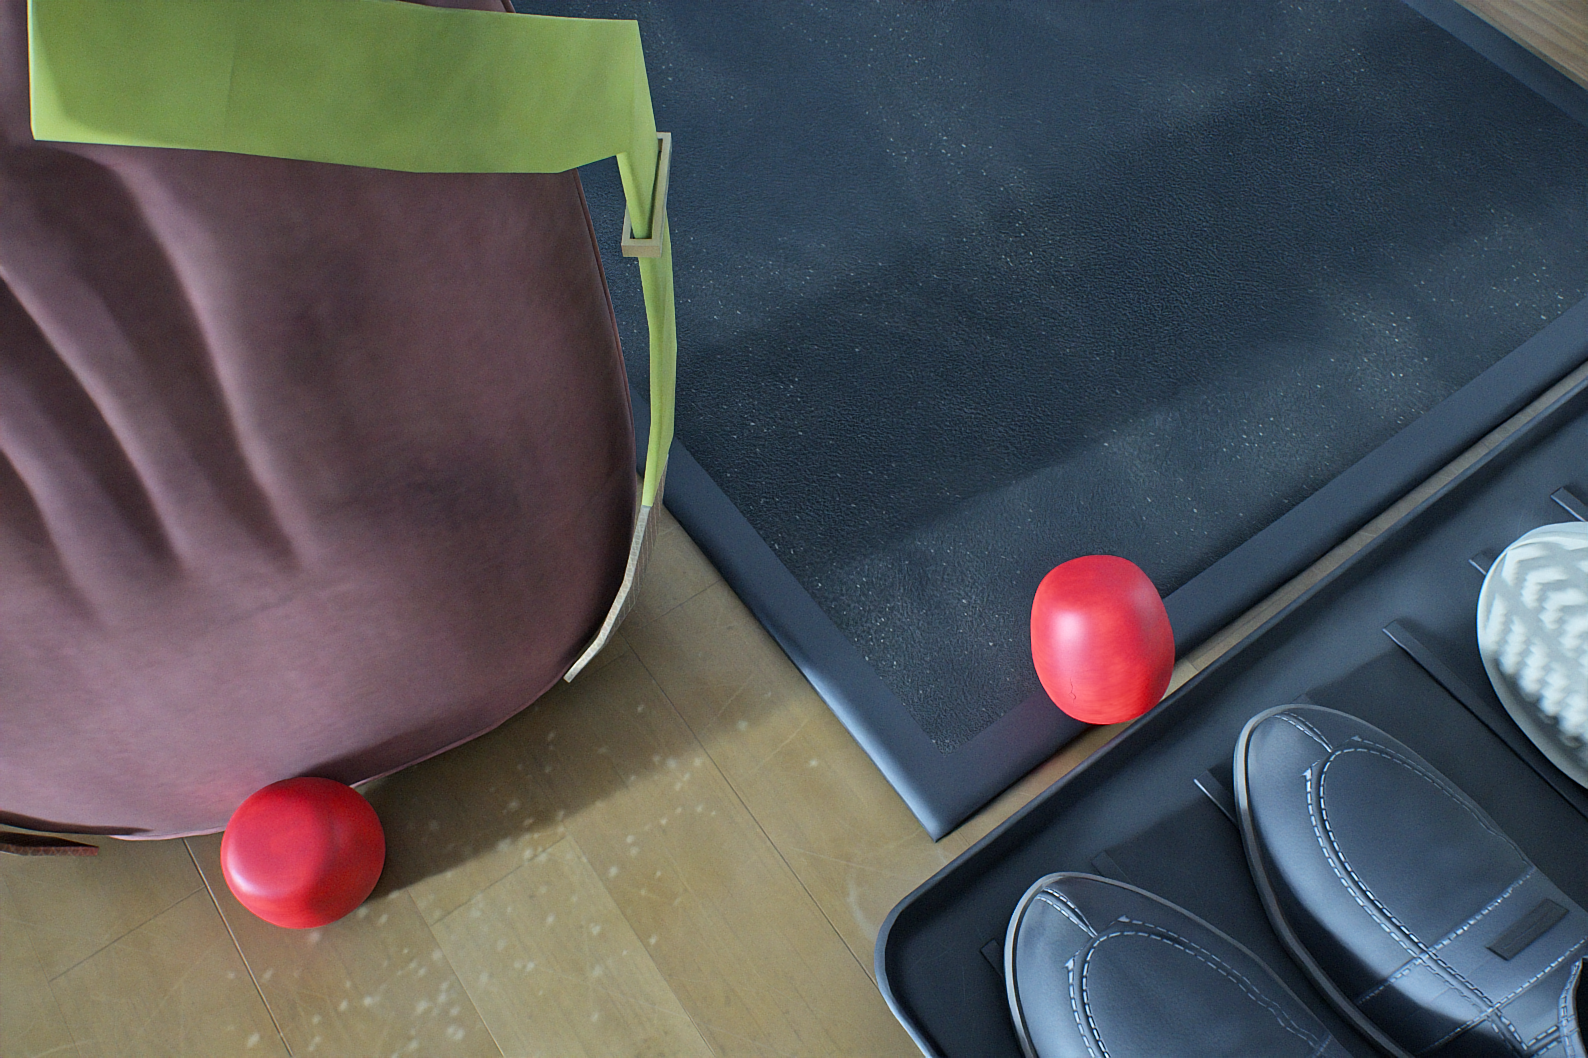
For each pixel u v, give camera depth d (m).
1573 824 0.569
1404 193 0.750
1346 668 0.606
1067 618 0.547
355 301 0.363
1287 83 0.796
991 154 0.767
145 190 0.310
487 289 0.388
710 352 0.697
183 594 0.417
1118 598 0.543
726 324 0.706
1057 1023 0.498
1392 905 0.506
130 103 0.288
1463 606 0.622
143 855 0.570
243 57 0.292
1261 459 0.661
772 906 0.558
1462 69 0.801
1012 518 0.645
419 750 0.575
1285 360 0.692
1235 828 0.569
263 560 0.419
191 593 0.418
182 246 0.324
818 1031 0.533
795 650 0.610
